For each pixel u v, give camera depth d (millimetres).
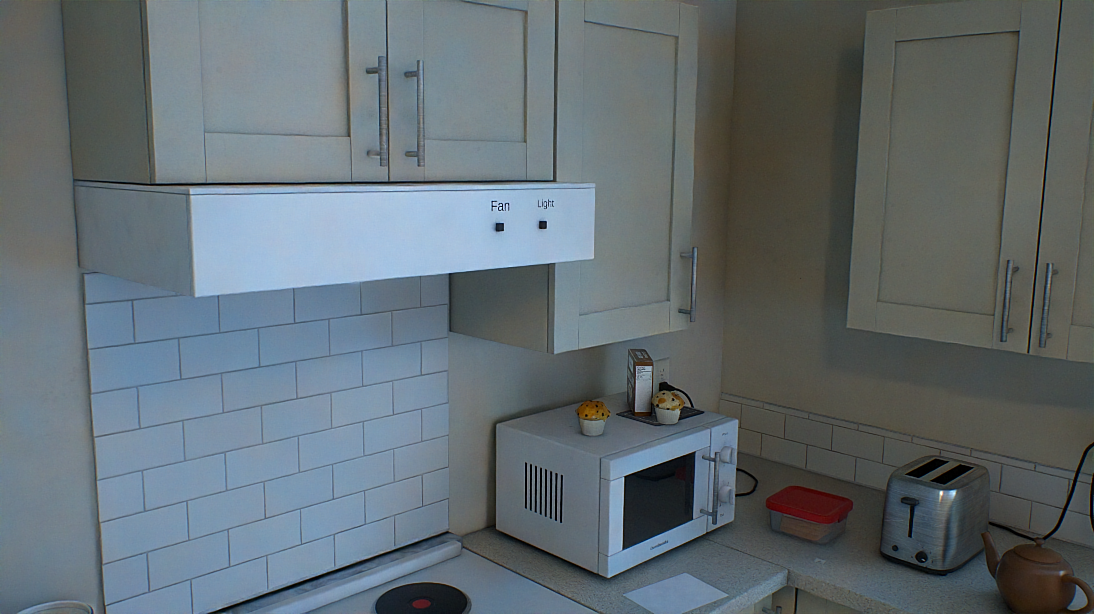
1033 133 1822
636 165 1934
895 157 2036
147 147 1239
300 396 1792
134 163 1275
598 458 1886
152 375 1583
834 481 2541
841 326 2521
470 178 1613
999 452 2252
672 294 2061
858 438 2507
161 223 1228
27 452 1467
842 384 2536
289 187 1252
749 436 2761
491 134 1645
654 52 1932
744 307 2740
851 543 2126
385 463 1955
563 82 1744
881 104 2038
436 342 2013
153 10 1205
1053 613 1758
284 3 1340
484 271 1939
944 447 2339
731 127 2710
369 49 1439
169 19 1220
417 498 2028
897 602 1842
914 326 2035
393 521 1988
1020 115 1836
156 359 1585
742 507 2341
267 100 1339
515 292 1876
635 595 1857
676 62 1980
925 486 1965
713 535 2162
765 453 2726
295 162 1373
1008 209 1870
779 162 2608
